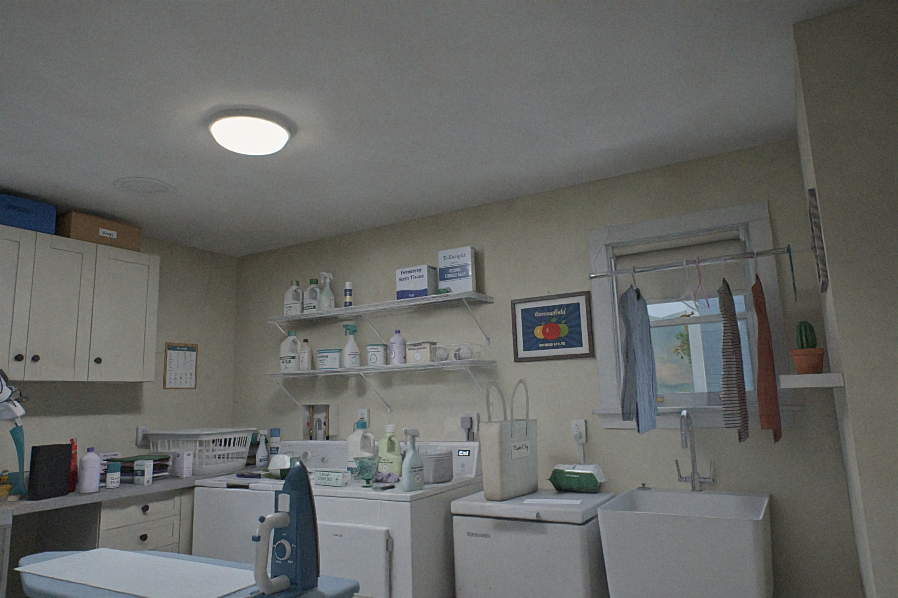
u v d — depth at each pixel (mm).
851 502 2245
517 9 1752
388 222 3807
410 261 3727
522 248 3345
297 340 3893
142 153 2654
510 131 2557
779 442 2593
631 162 2948
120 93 2143
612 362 2988
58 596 1423
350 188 3177
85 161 2719
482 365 3168
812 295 2602
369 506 2624
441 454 2842
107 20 1739
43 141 2503
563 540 2417
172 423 3947
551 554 2435
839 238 1726
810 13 1817
